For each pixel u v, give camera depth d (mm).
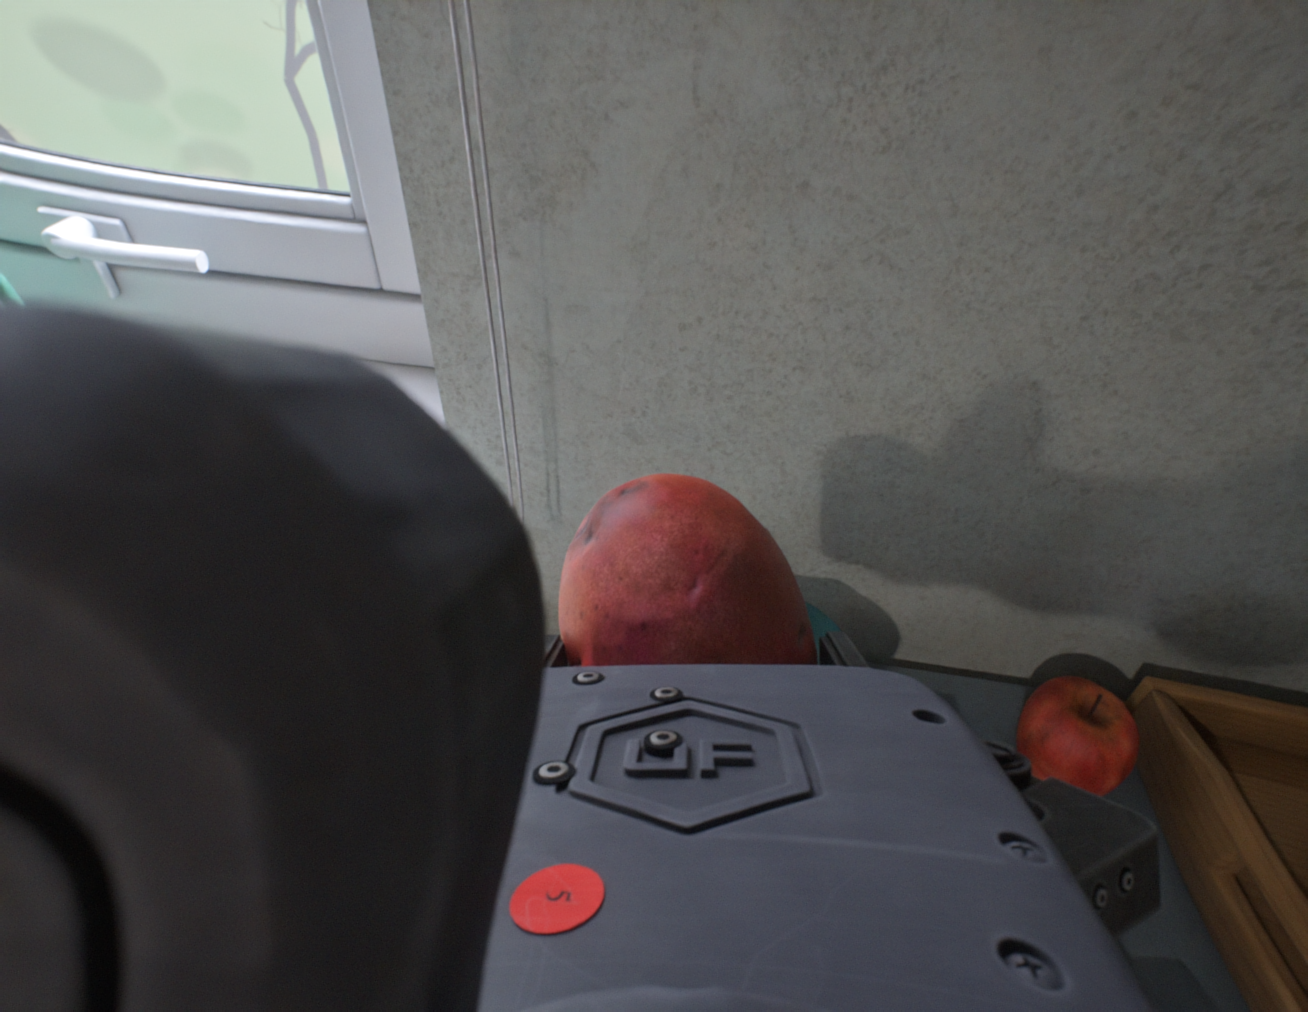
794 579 211
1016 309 415
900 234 398
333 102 576
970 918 77
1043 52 340
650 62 363
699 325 447
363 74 549
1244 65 340
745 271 422
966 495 500
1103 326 415
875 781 103
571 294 446
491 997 69
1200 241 382
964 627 580
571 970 71
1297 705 581
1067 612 555
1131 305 406
